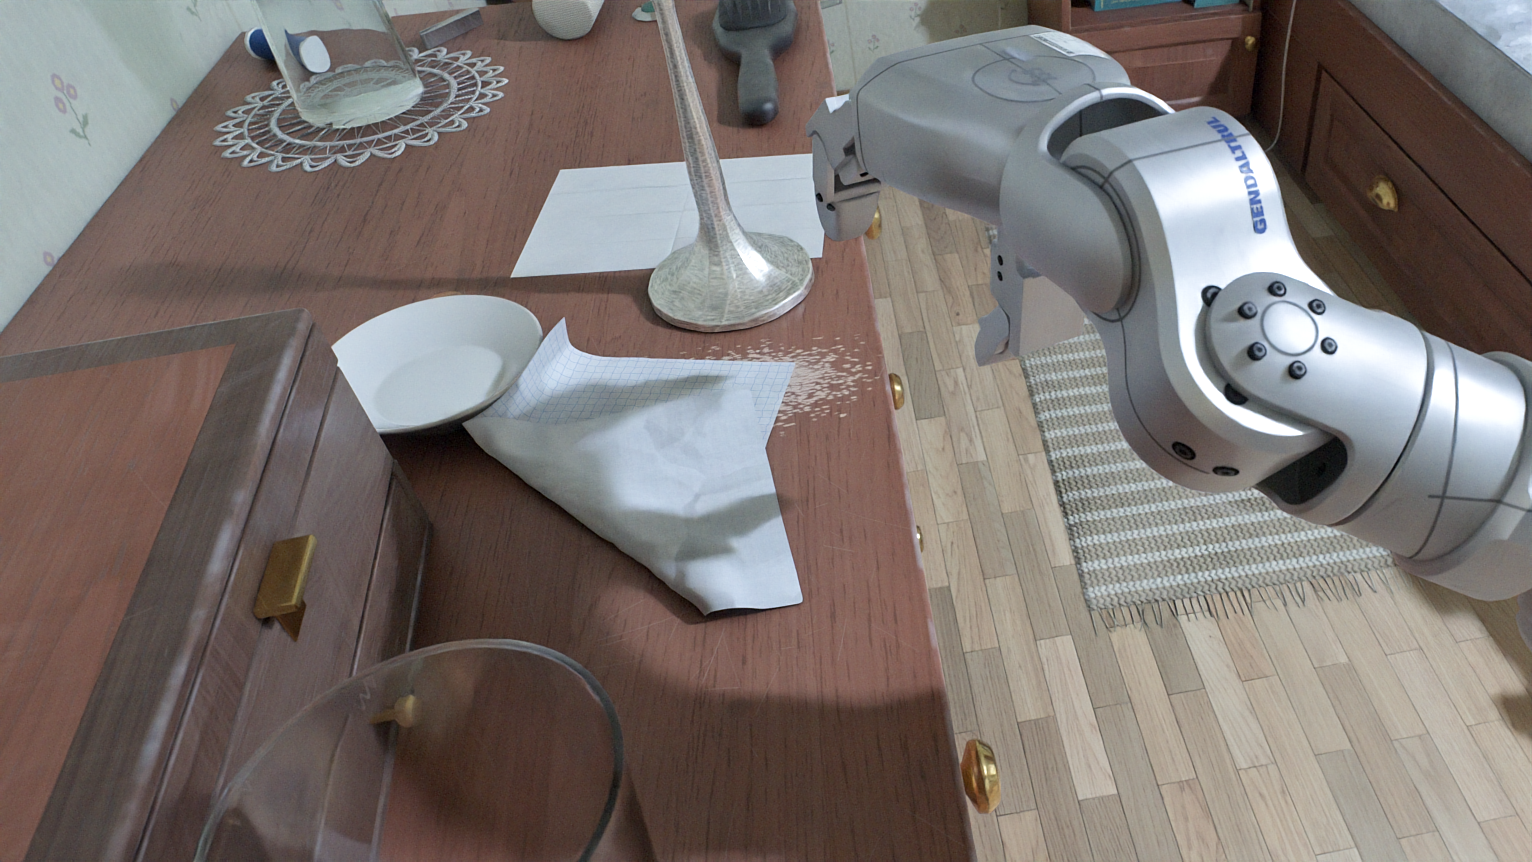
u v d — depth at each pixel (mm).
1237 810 1340
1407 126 1910
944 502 1744
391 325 571
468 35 903
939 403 1922
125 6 784
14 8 674
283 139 776
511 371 552
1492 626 1526
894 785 389
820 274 627
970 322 2092
